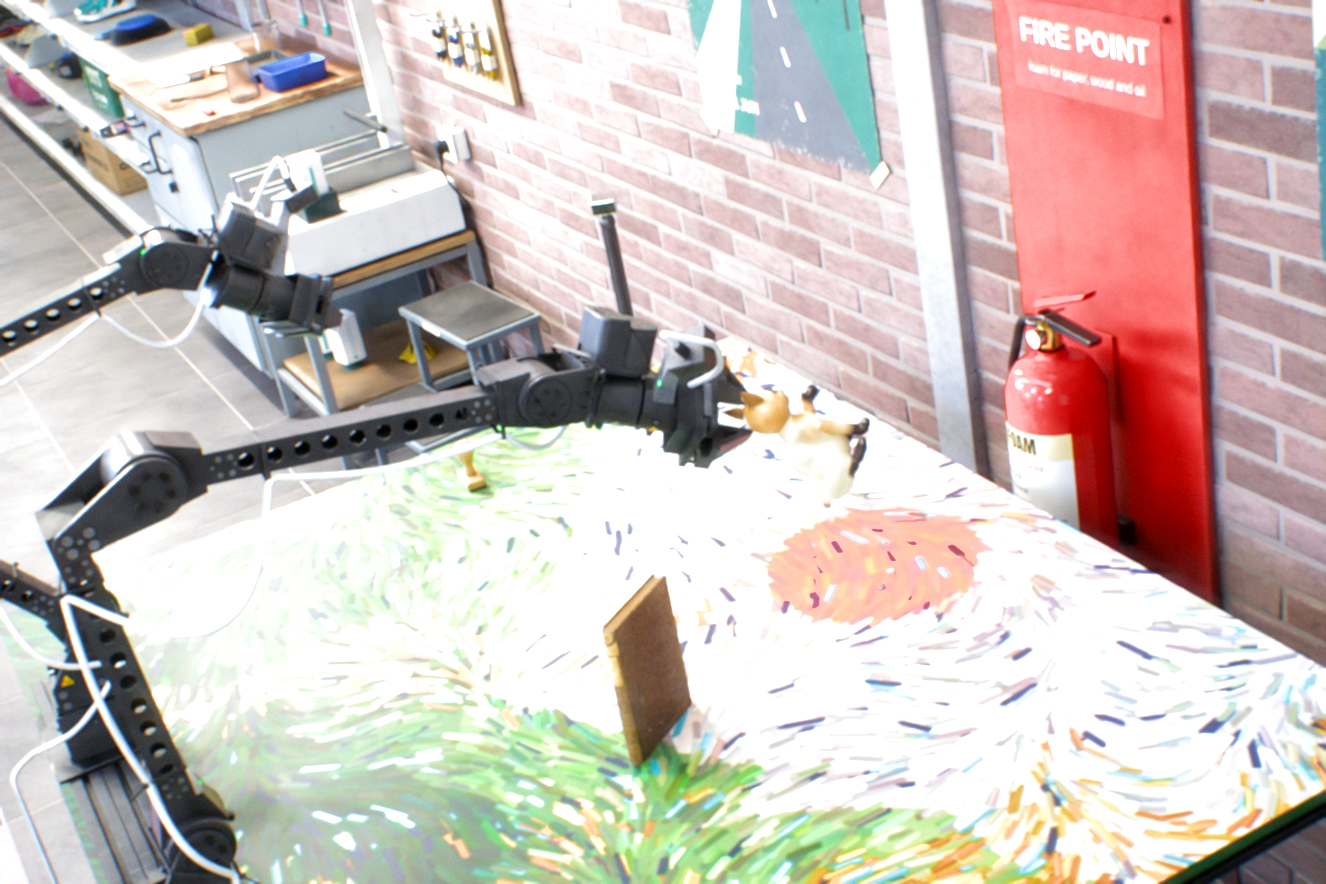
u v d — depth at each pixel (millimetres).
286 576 2694
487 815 2088
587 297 4396
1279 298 2289
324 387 4826
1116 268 2524
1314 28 2068
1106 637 2190
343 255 4748
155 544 4765
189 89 5418
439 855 2038
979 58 2657
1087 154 2489
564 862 1989
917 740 2074
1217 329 2411
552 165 4285
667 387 1824
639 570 2529
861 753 2071
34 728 4043
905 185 2956
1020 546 2411
